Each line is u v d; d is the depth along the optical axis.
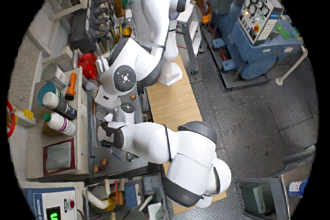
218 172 0.378
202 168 0.335
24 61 0.737
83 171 0.857
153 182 1.534
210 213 1.586
